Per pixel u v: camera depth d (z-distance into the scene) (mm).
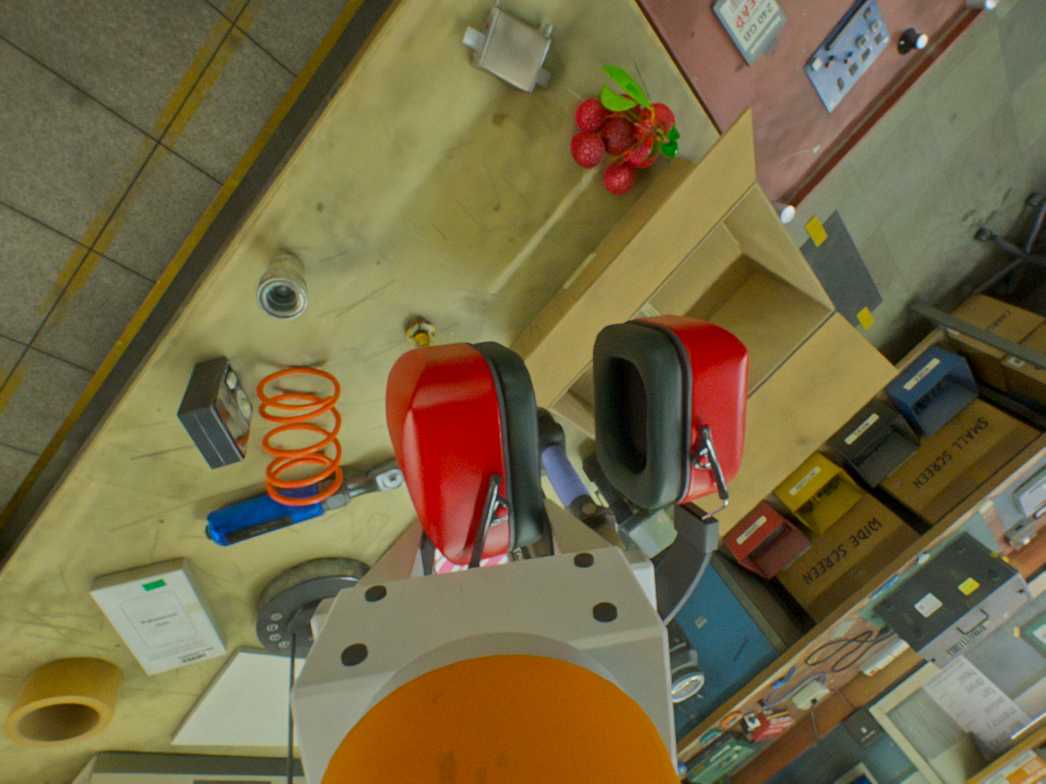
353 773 86
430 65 440
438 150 476
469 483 213
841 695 2309
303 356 532
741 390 258
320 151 445
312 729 113
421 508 211
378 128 451
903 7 722
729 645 2143
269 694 765
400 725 90
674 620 443
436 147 474
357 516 664
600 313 435
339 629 133
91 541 557
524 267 565
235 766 817
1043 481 1806
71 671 614
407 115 453
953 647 2030
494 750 80
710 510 634
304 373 542
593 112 476
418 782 77
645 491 265
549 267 575
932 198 2010
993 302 2338
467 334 583
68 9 982
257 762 842
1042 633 2015
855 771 2064
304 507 577
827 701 2355
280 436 570
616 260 388
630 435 307
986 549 1798
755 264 652
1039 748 1869
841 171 1795
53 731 628
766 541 2542
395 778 79
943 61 1706
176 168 1162
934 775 2021
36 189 1099
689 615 2313
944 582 1834
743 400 261
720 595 2261
